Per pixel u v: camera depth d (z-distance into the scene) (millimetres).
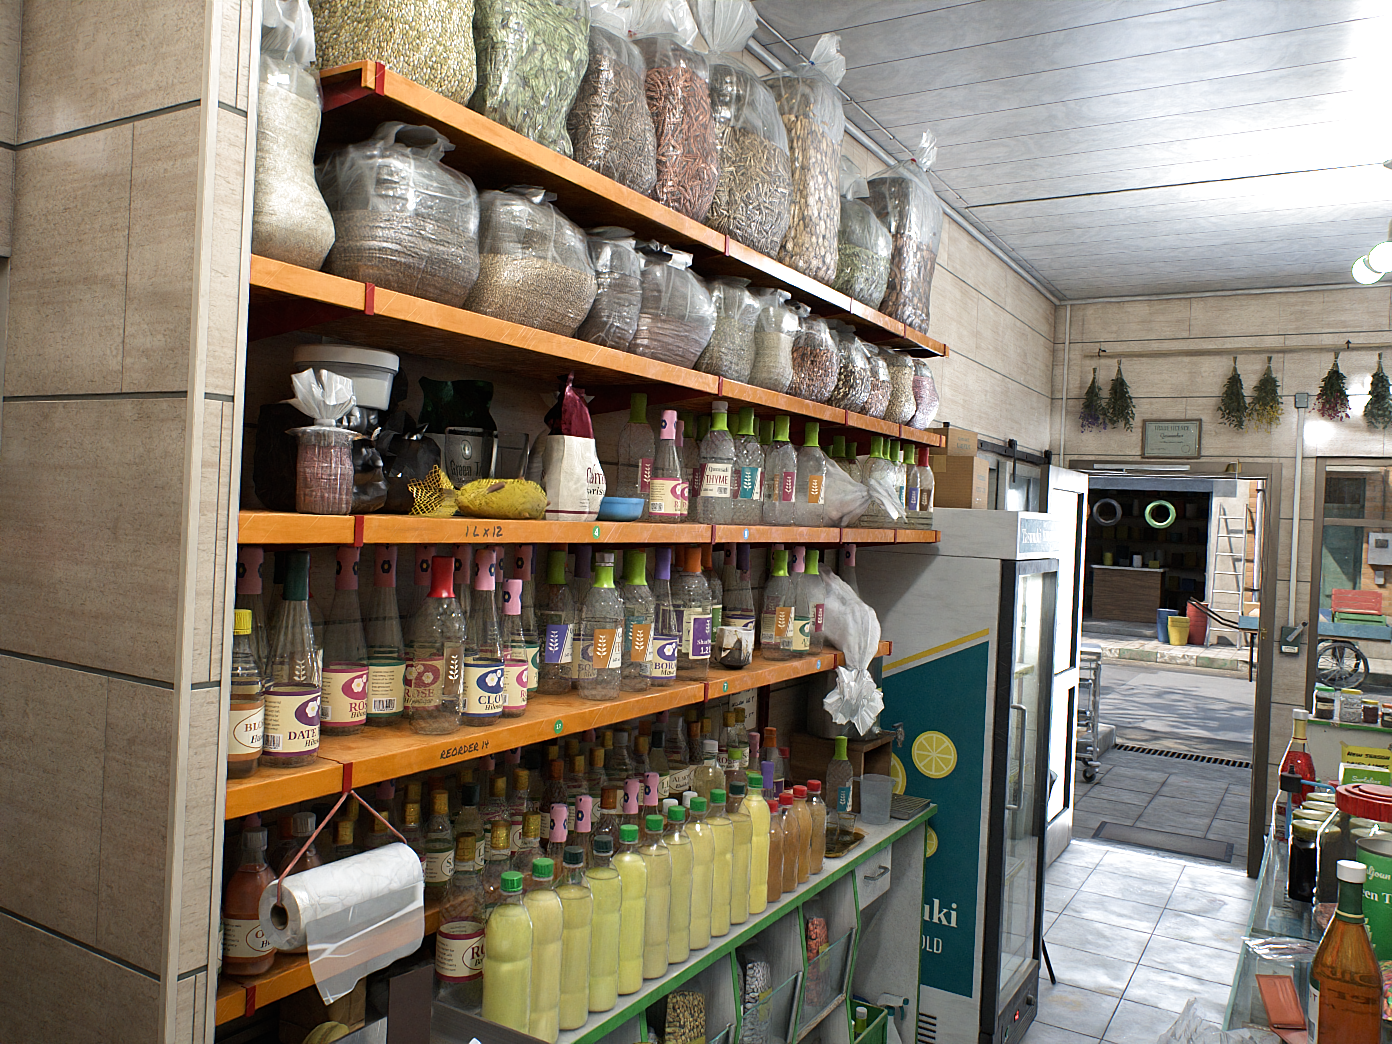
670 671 2112
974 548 3474
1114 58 3041
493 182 1855
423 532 1496
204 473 1205
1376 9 2691
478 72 1634
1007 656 3412
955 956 3474
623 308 1908
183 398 1202
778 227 2410
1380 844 1880
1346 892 1472
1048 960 4283
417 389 2017
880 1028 3235
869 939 3501
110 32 1292
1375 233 4644
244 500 1709
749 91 2270
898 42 3003
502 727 1664
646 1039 2020
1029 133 3652
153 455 1228
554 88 1710
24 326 1375
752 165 2296
